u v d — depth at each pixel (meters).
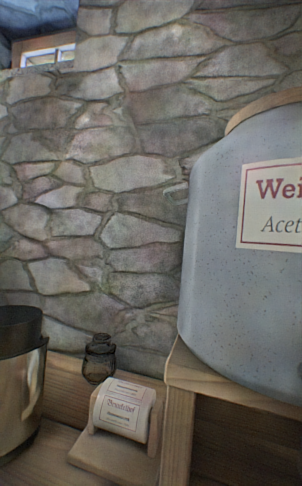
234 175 0.208
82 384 0.522
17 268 0.716
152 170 0.602
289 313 0.174
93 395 0.377
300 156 0.176
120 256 0.619
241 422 0.377
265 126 0.198
